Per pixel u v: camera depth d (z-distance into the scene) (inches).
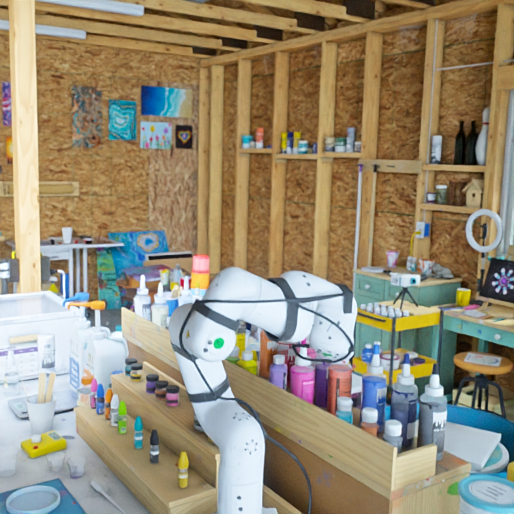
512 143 165.26
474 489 42.02
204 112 290.34
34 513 53.40
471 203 172.75
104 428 64.53
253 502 45.12
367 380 54.75
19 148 113.65
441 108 184.70
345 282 223.13
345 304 46.72
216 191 286.48
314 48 229.41
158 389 65.21
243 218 270.37
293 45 230.33
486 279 153.77
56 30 219.76
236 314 42.87
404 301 157.41
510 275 149.05
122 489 58.28
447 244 185.81
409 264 185.75
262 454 45.18
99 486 58.71
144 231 282.36
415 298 167.44
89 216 268.73
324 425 51.43
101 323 252.14
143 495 55.51
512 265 149.32
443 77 183.47
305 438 53.62
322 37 217.13
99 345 74.81
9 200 250.56
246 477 44.56
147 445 60.97
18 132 113.20
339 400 52.43
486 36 171.08
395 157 200.46
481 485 42.57
